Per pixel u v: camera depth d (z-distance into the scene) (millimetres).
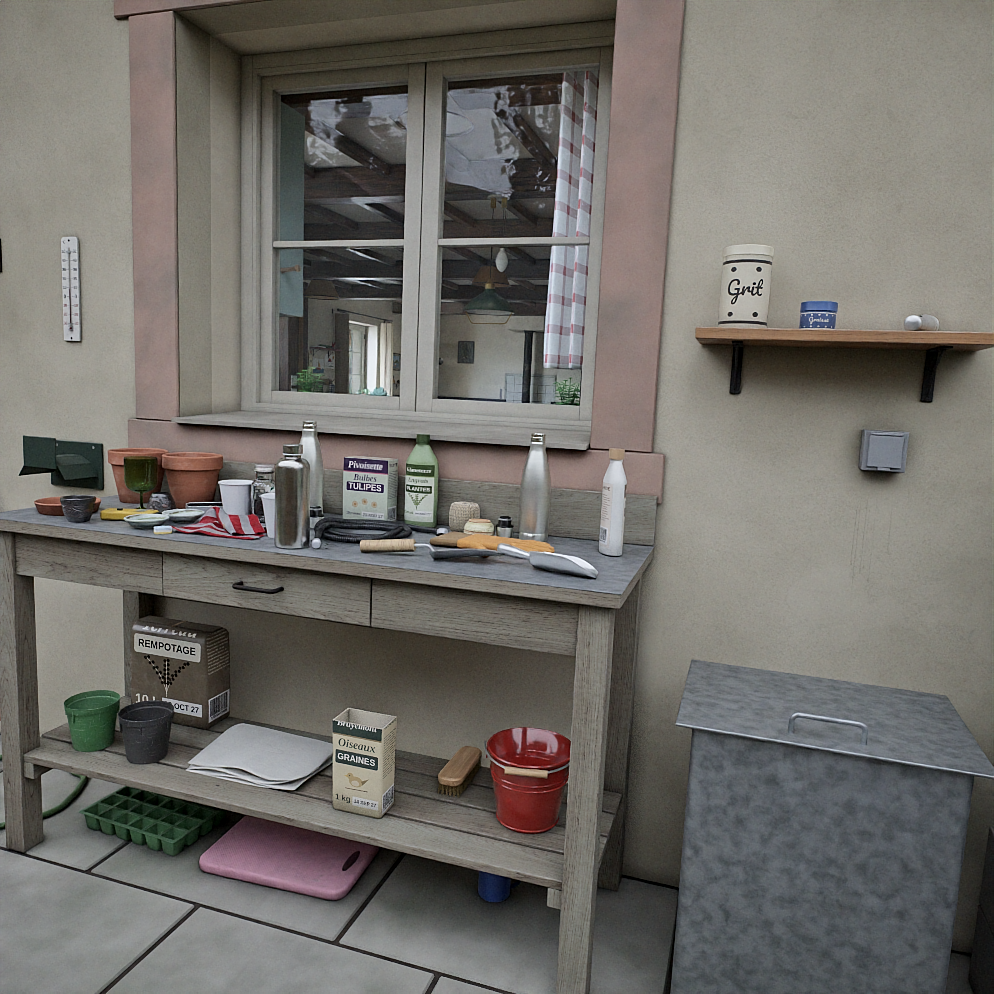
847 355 1704
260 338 2496
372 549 1636
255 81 2370
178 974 1603
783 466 1770
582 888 1520
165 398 2251
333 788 1758
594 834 1499
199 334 2306
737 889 1436
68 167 2277
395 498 2015
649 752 1944
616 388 1853
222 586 1706
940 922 1334
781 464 1771
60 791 2278
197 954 1661
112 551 1792
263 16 2113
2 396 2454
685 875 1466
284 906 1825
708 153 1742
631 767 1963
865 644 1760
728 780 1418
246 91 2383
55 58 2247
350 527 1891
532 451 1809
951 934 1337
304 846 2015
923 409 1671
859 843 1360
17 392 2434
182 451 2255
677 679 1901
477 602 1529
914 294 1651
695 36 1723
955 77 1584
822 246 1694
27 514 1911
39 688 2550
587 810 1498
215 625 2305
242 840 2029
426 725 2127
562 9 2000
